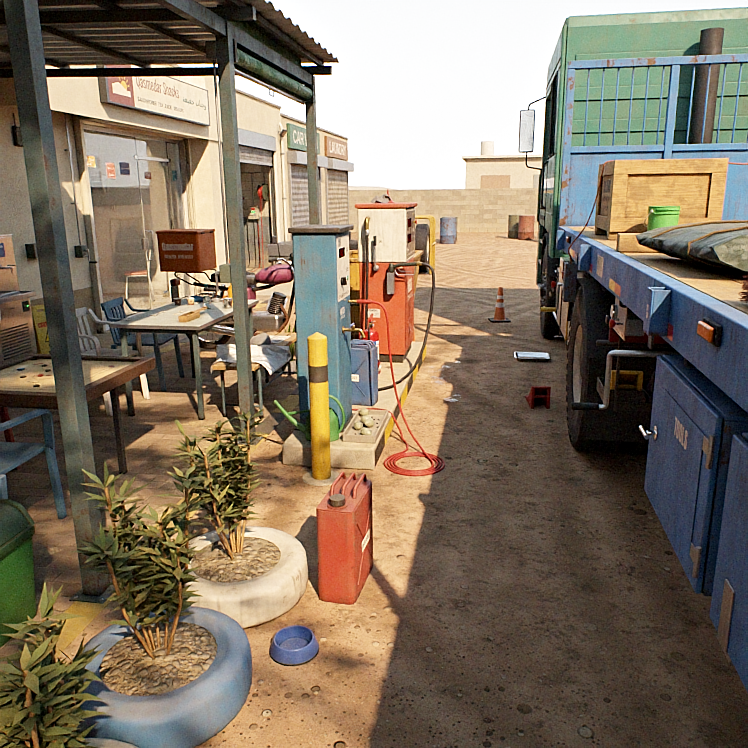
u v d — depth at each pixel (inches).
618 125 260.89
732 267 84.57
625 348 152.90
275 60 195.95
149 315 215.33
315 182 242.73
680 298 76.05
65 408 106.98
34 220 99.83
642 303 95.52
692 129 250.85
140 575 90.33
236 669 87.50
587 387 154.88
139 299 450.97
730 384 59.18
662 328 81.05
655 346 147.19
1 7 170.72
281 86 207.10
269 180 610.34
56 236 100.58
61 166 307.50
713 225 101.17
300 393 175.69
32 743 60.42
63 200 309.74
